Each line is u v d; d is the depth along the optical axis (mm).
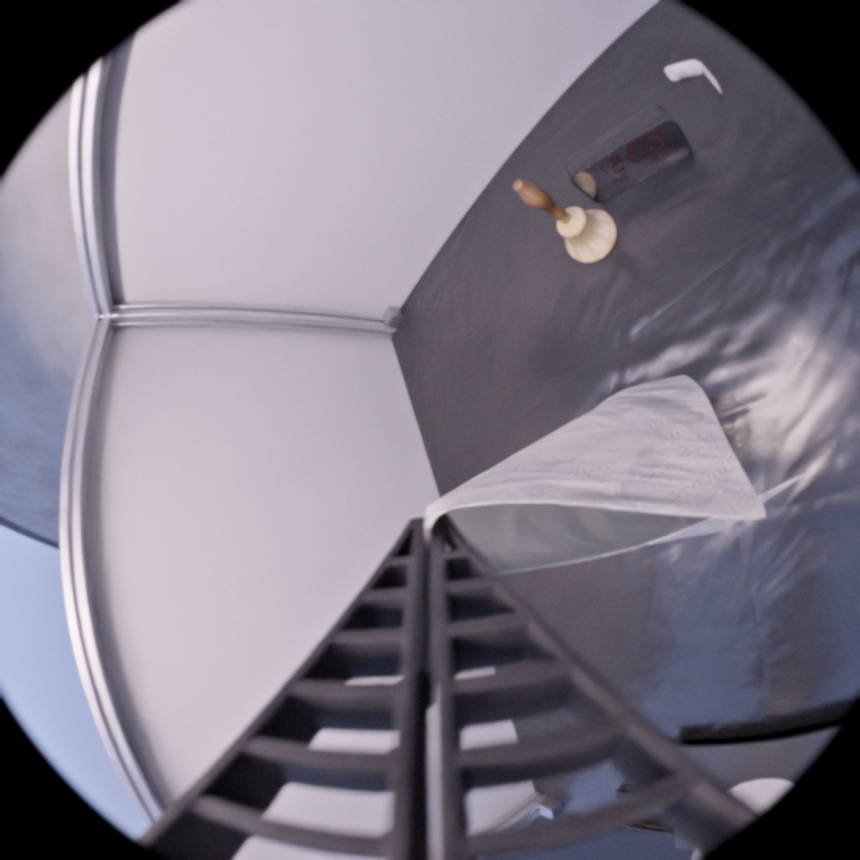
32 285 344
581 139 361
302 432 621
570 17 215
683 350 314
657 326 337
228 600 427
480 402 601
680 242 292
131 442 435
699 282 284
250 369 616
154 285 481
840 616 143
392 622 67
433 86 333
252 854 205
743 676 227
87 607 273
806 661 164
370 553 586
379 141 407
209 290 557
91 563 323
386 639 53
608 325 391
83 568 292
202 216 412
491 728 521
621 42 236
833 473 176
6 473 756
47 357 517
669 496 67
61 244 329
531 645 52
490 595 65
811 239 160
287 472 572
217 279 543
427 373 731
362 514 612
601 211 363
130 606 337
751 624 236
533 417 506
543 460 98
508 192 497
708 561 292
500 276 537
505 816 412
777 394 228
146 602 354
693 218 270
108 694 233
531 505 161
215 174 357
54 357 533
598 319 402
